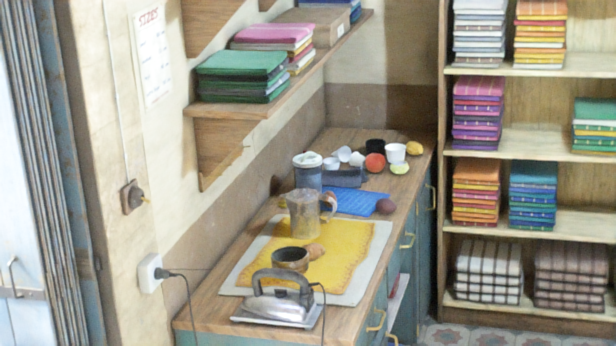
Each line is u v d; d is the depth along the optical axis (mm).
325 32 3208
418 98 4053
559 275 3844
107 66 2173
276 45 2854
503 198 4111
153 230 2461
